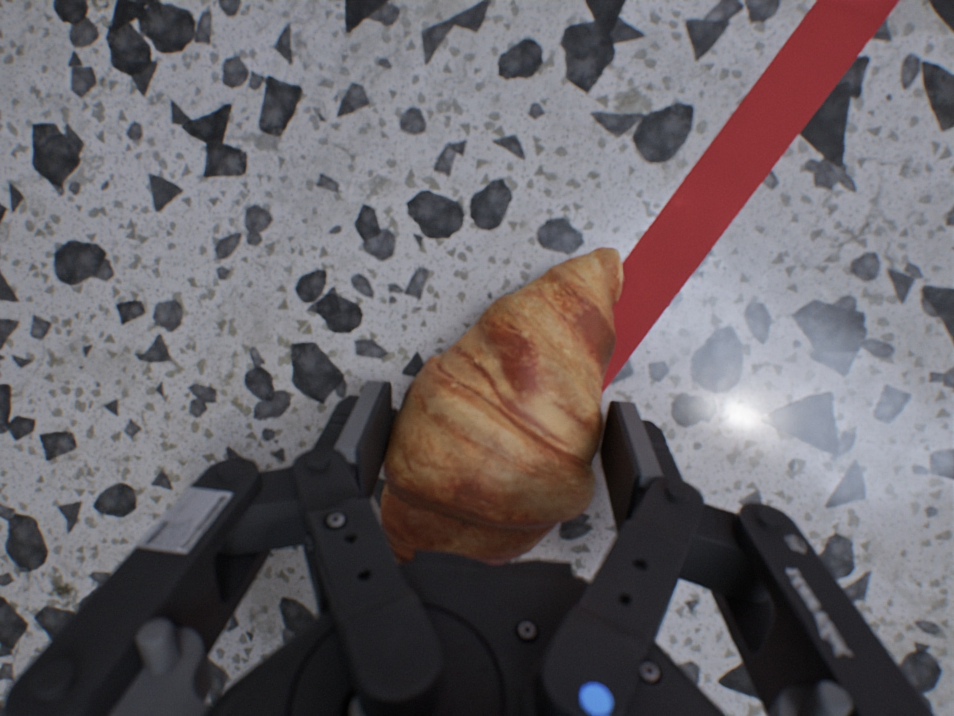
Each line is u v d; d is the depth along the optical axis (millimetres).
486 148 185
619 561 98
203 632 105
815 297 175
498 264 185
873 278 173
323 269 191
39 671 78
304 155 191
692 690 84
